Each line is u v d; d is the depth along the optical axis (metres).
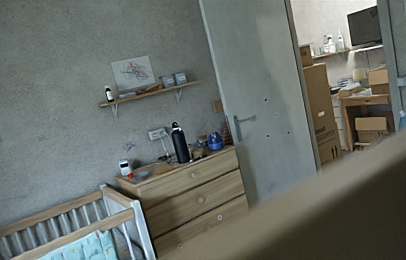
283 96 2.877
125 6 2.444
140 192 2.058
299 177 2.997
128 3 2.456
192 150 2.652
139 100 2.512
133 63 2.480
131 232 2.031
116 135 2.422
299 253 0.080
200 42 2.788
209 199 2.328
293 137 2.948
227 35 2.573
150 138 2.550
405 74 2.236
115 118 2.413
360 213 0.093
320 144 3.298
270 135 2.814
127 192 2.266
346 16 4.599
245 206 2.500
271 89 2.807
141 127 2.523
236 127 2.630
